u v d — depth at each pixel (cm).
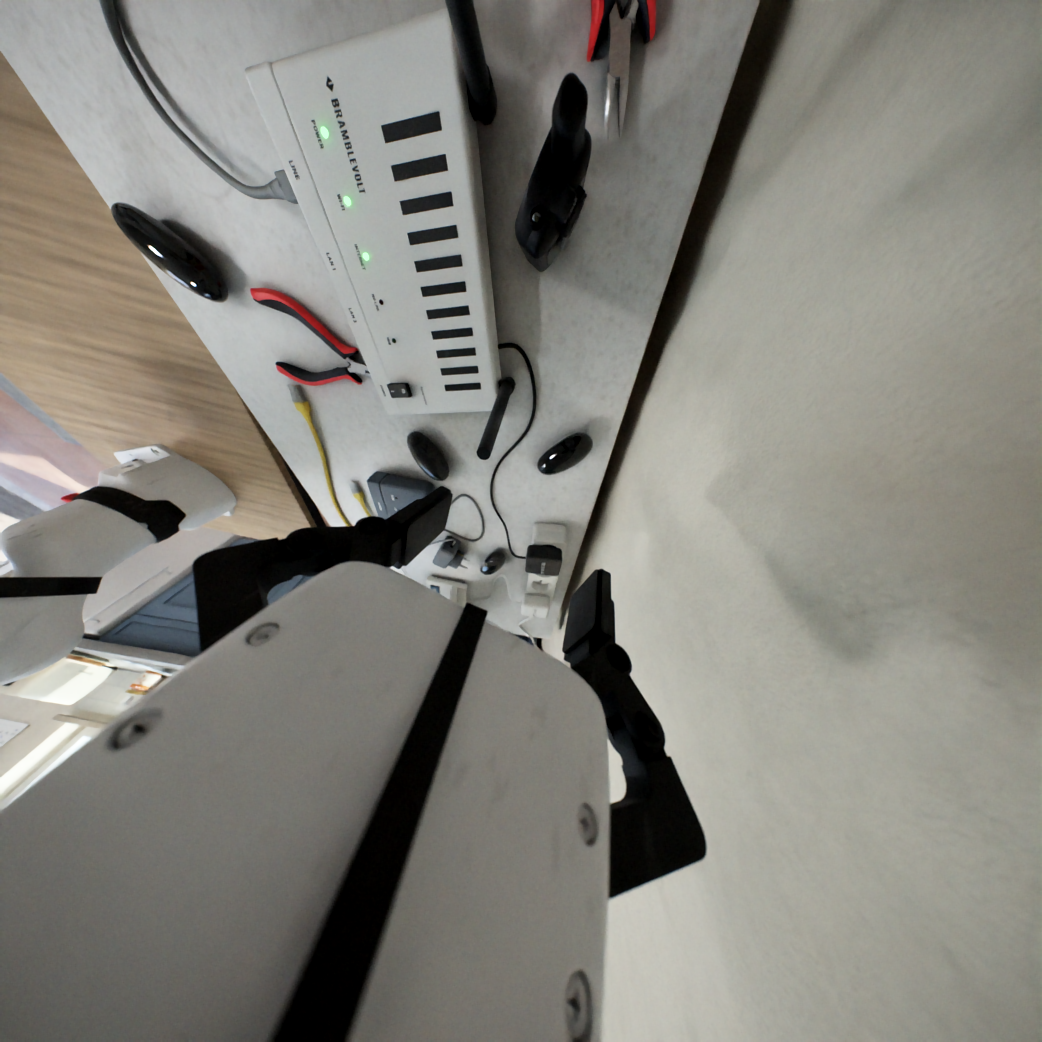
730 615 13.2
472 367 22.3
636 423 29.5
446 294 19.1
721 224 17.6
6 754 126.9
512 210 18.2
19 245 29.2
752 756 11.2
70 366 39.1
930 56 7.9
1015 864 5.3
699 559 16.1
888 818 7.1
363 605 6.5
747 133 15.9
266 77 13.8
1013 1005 5.1
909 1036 6.3
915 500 7.2
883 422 8.1
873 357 8.5
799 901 8.9
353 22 14.2
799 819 9.2
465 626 7.0
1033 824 5.1
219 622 6.4
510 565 48.6
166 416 43.3
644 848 6.0
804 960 8.6
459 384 23.5
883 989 6.8
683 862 6.1
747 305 14.4
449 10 10.1
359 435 32.9
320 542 8.9
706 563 15.4
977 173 6.7
